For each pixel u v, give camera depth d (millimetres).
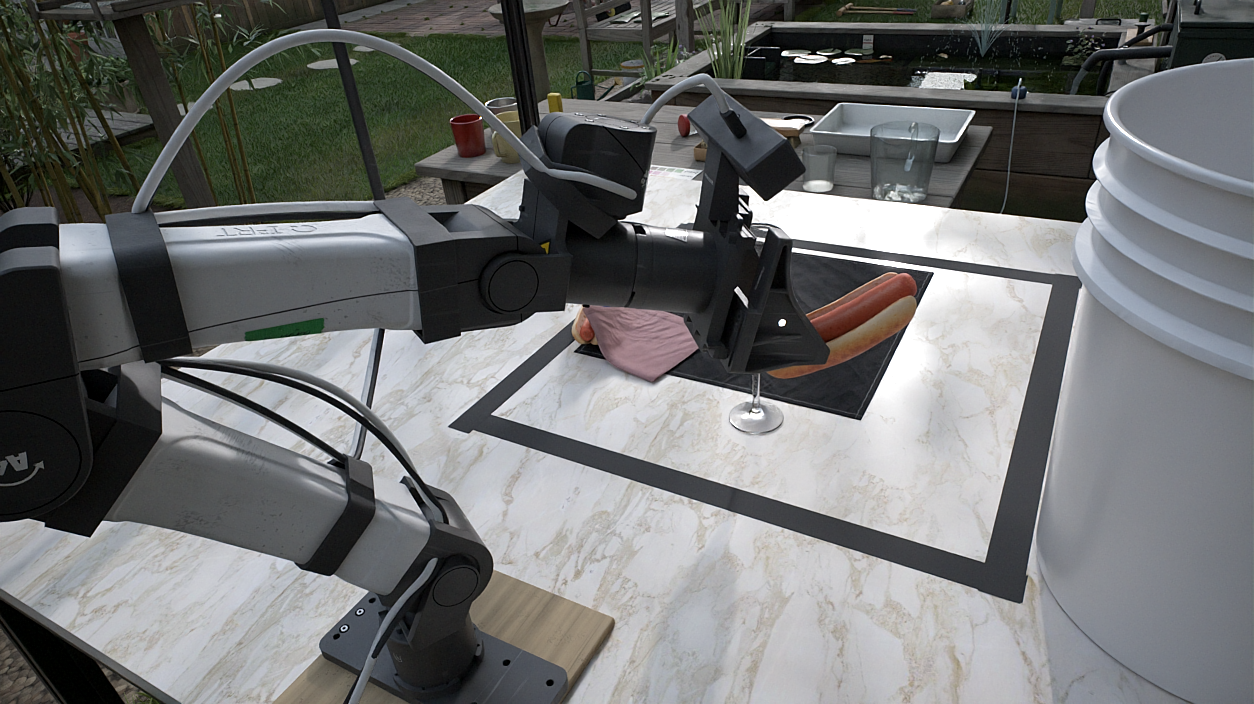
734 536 724
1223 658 520
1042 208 3039
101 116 3094
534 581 699
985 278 1083
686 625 646
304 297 421
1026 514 716
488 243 455
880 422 843
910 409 857
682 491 779
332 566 496
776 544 711
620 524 749
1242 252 403
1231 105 578
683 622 649
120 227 389
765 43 4334
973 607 637
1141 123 561
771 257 510
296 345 1089
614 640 640
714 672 608
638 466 816
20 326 340
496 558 726
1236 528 472
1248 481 454
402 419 921
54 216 391
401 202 482
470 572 541
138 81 2762
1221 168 601
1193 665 536
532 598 672
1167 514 502
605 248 512
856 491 759
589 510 768
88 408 380
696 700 589
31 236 380
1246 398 435
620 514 760
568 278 486
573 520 758
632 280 520
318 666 633
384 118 5381
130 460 397
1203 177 408
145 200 410
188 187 2942
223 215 441
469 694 588
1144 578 536
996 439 805
